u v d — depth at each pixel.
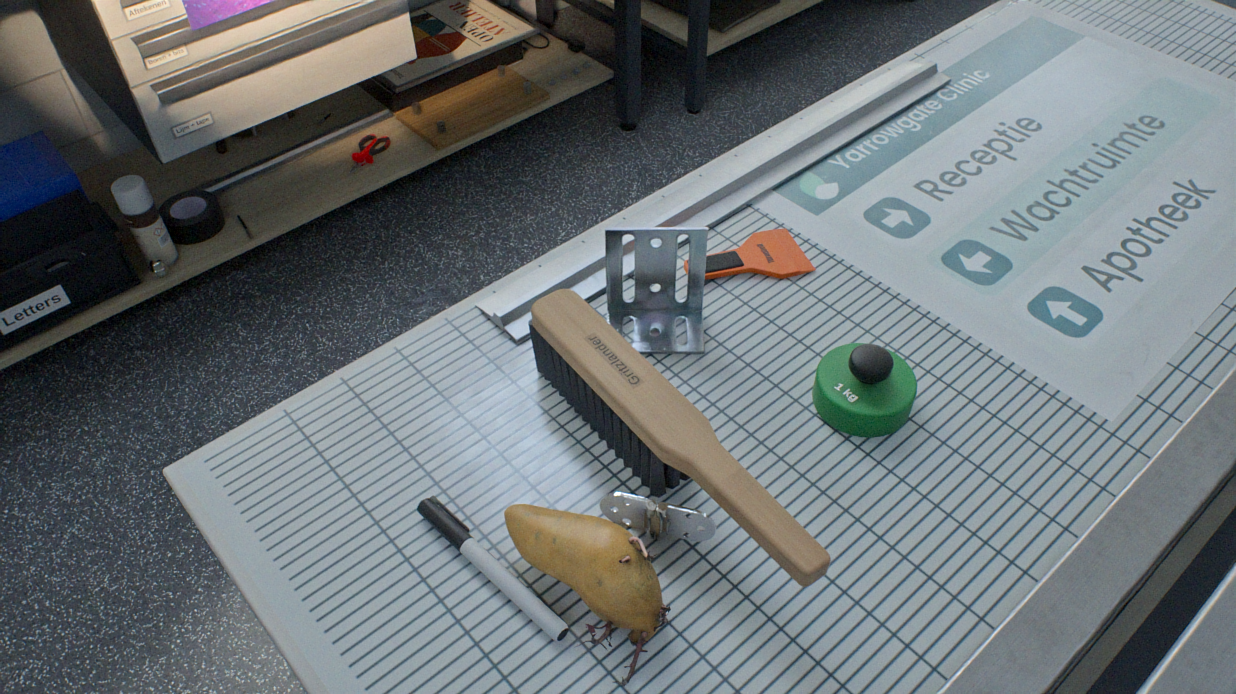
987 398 0.717
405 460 0.686
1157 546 0.598
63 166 1.972
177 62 1.640
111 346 2.034
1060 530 0.635
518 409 0.718
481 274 2.174
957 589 0.606
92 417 1.895
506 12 2.532
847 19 2.991
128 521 1.720
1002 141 0.952
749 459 0.681
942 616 0.593
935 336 0.763
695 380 0.735
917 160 0.932
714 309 0.790
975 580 0.610
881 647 0.579
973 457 0.679
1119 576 0.583
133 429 1.871
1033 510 0.646
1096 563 0.590
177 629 1.569
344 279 2.171
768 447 0.688
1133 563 0.590
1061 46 1.084
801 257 0.828
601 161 2.475
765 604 0.601
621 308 0.784
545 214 2.324
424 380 0.740
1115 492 0.655
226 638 1.557
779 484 0.666
